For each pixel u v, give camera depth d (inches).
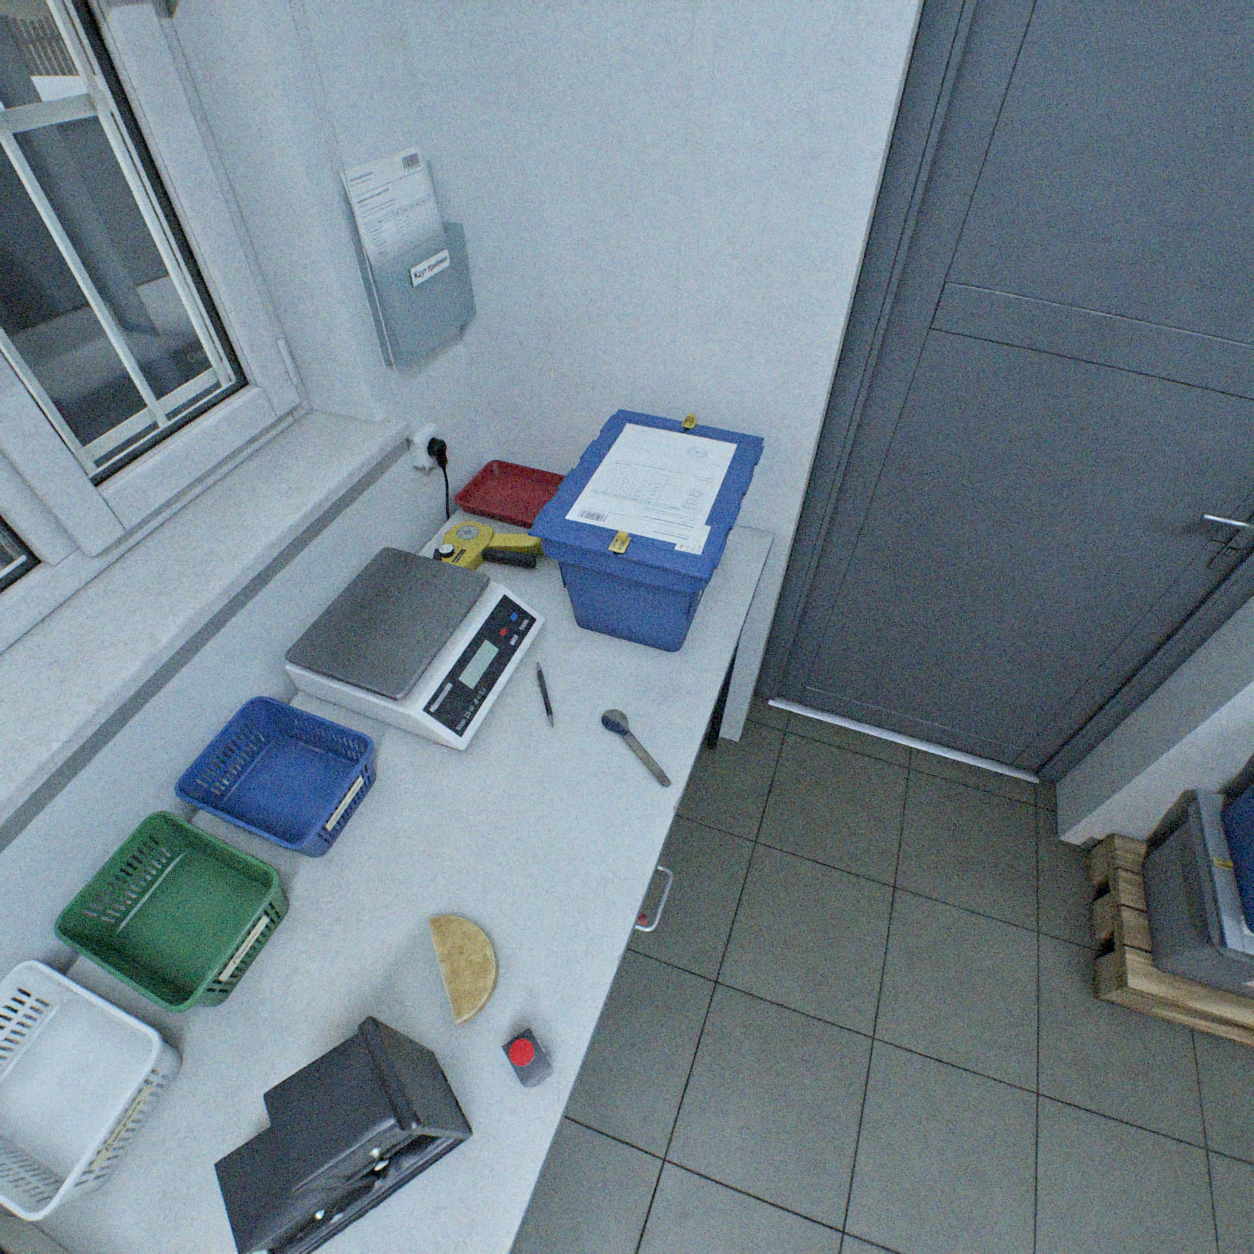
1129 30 30.47
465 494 55.24
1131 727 62.88
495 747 39.90
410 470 49.60
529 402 53.12
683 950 62.99
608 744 40.23
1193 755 54.90
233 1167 22.11
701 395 47.26
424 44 35.78
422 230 41.53
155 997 26.69
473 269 45.88
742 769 76.74
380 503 47.28
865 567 63.44
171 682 33.95
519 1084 28.06
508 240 43.38
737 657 67.70
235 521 37.01
